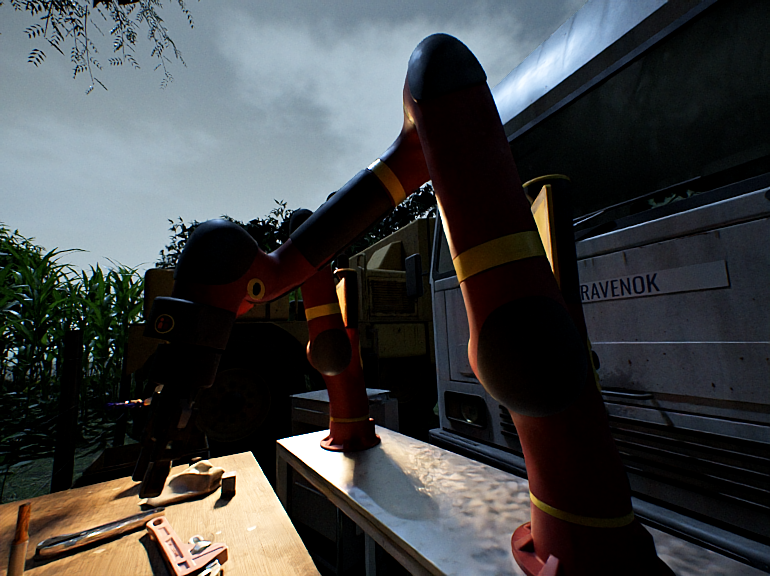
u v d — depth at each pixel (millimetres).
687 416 1096
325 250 605
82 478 1753
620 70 1428
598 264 1320
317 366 1011
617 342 1260
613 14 1486
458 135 417
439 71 439
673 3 1287
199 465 861
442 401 2104
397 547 633
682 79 1637
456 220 416
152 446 465
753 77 1672
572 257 569
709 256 1058
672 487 1130
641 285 1199
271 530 632
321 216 601
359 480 874
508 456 1624
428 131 441
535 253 388
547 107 1693
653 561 491
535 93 1757
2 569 595
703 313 1066
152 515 694
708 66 1576
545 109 1702
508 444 1670
